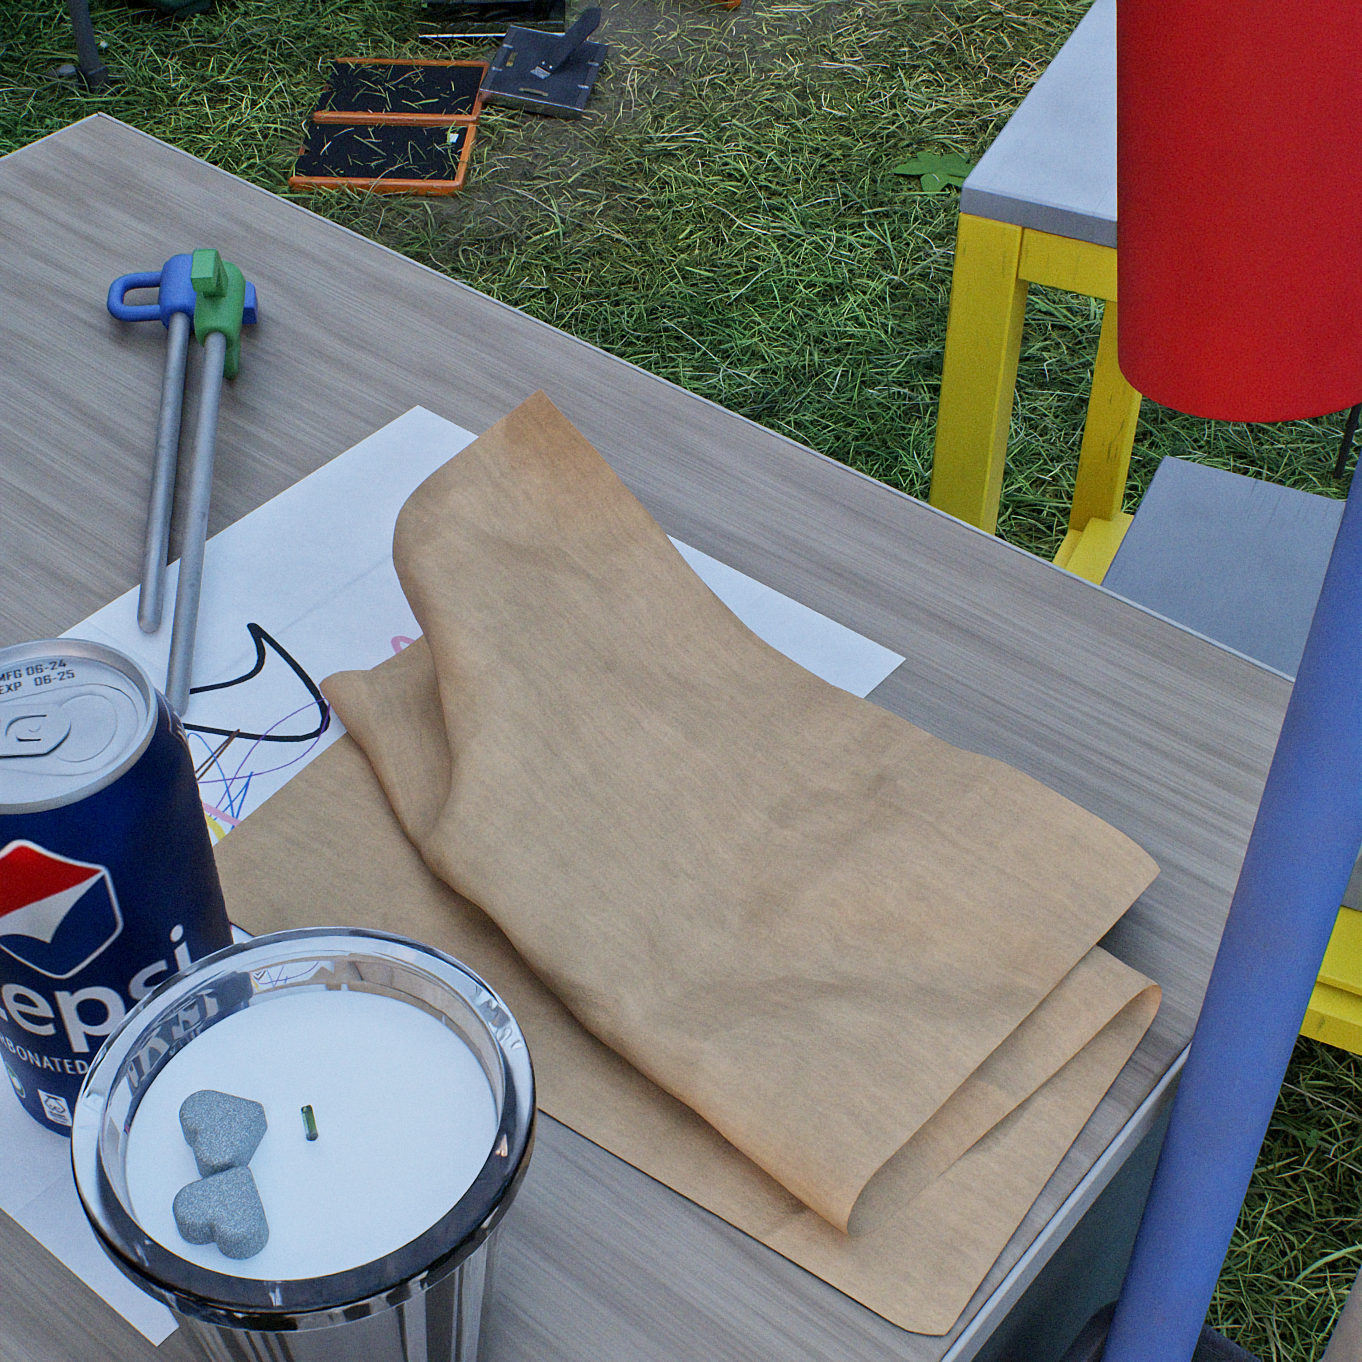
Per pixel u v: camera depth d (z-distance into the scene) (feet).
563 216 7.285
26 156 2.827
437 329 2.516
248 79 8.151
